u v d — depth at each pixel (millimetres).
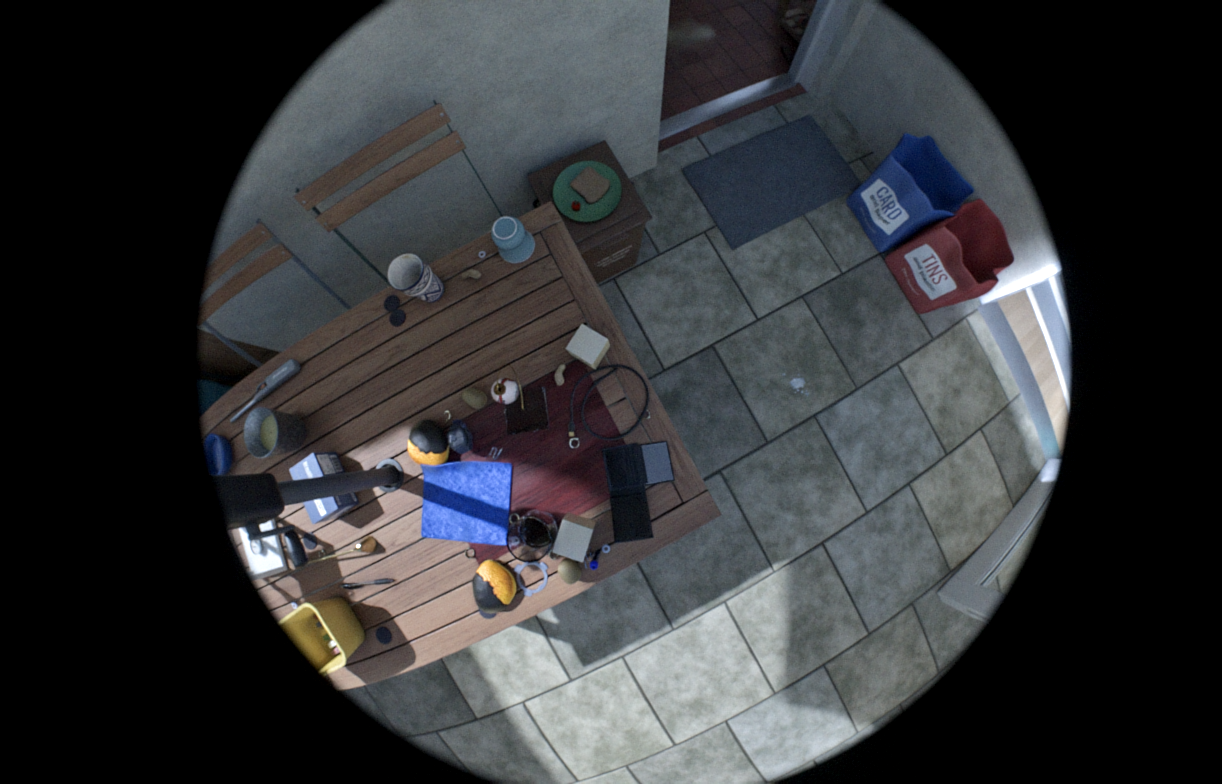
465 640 728
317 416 804
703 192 1676
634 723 1335
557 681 1364
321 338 833
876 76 1479
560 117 1189
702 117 1750
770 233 1655
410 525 767
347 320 840
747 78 1801
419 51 771
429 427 767
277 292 1180
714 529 1459
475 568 754
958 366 1556
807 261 1634
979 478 1476
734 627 1397
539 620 1410
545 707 1346
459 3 712
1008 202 1219
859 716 1317
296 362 814
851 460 1497
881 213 1490
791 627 1393
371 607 737
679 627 1404
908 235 1538
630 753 1311
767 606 1409
